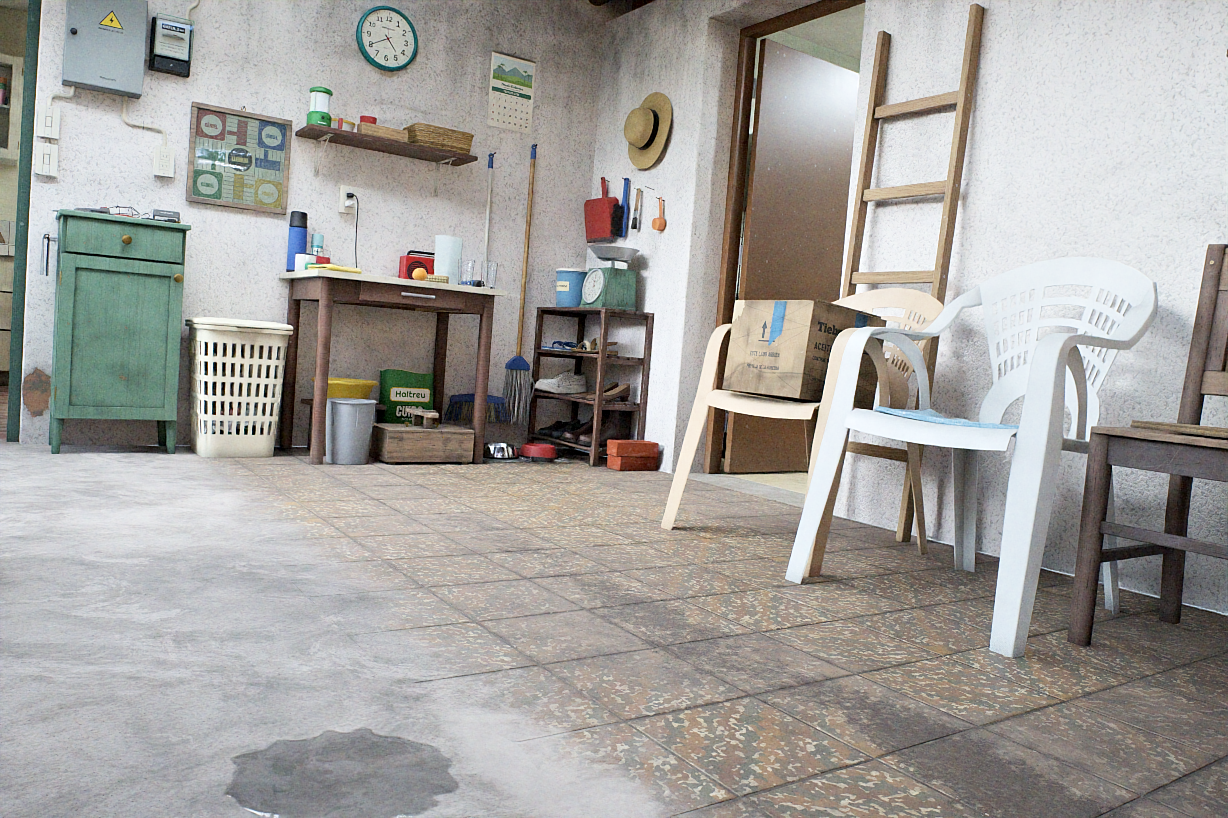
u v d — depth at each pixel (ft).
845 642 5.855
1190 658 6.039
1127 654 6.033
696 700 4.670
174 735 3.781
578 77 15.195
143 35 11.270
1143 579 7.910
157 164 11.667
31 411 11.242
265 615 5.454
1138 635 6.526
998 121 9.229
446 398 14.400
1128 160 8.131
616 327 14.801
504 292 12.709
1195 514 7.577
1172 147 7.817
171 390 11.302
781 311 8.311
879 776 3.943
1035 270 7.872
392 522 8.445
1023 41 9.018
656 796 3.617
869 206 10.585
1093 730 4.642
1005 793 3.860
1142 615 7.119
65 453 10.801
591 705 4.497
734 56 13.466
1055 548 8.591
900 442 10.120
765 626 6.077
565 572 7.108
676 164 13.633
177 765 3.528
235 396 11.501
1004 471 9.061
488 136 14.383
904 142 10.197
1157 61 7.936
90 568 6.111
